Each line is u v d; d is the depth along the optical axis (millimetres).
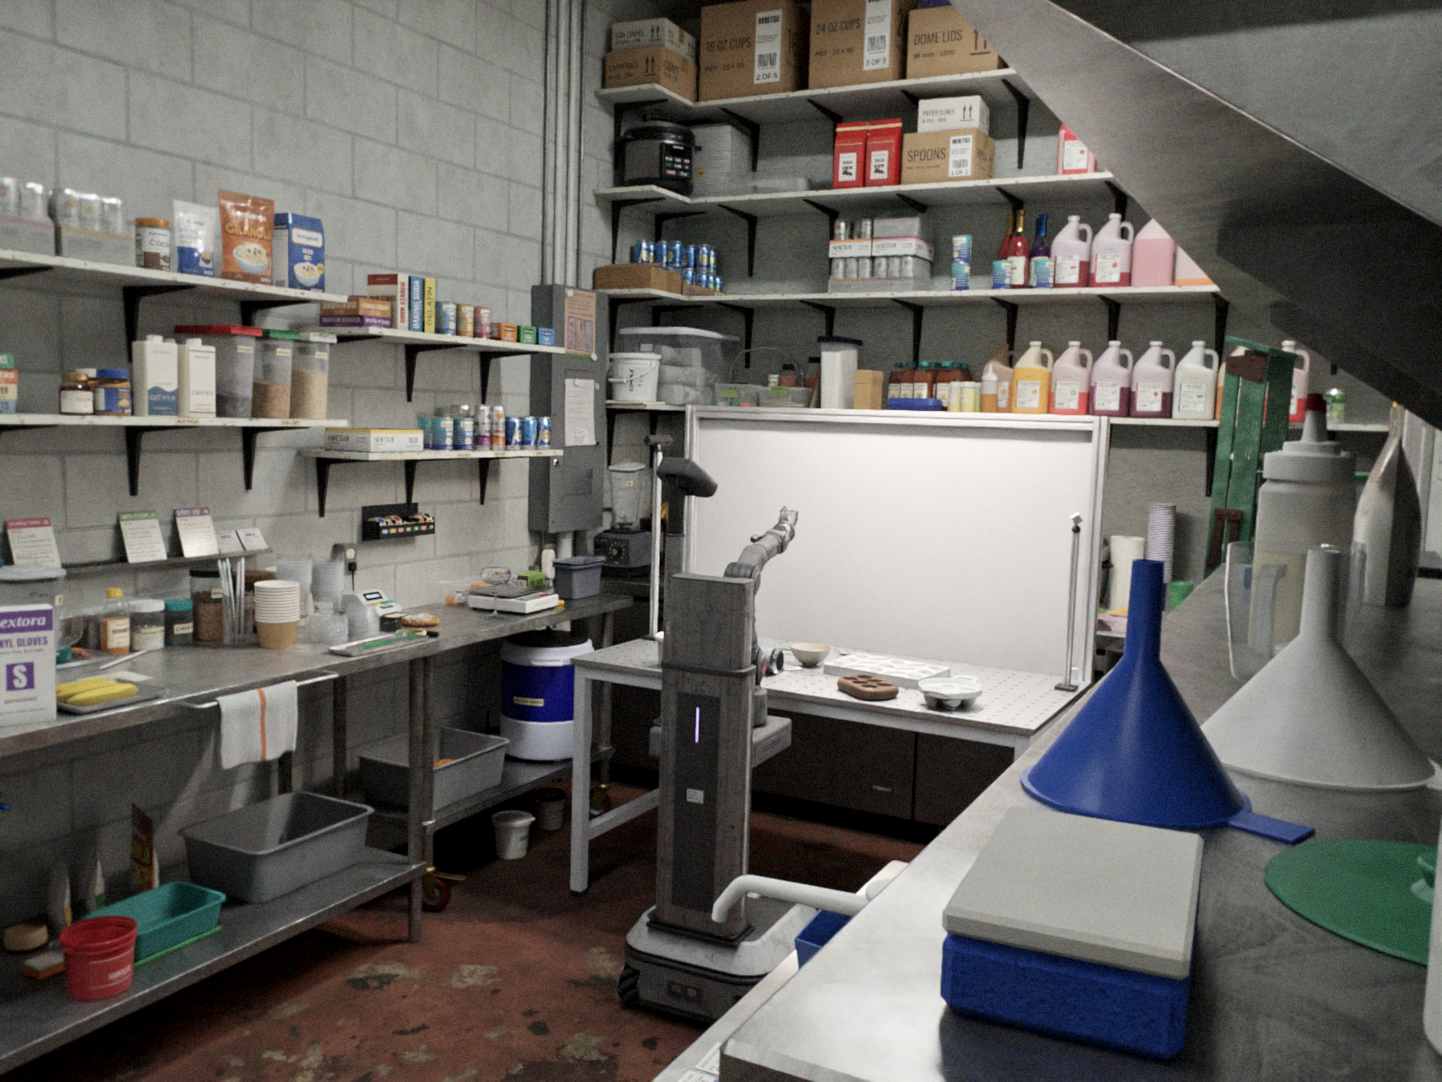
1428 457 2080
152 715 2644
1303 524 897
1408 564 1201
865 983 363
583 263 5076
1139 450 4813
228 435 3542
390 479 4152
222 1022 3046
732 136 5290
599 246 5169
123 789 3320
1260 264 880
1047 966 332
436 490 4364
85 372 2962
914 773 4494
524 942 3557
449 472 4420
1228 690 789
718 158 5293
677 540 3152
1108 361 4546
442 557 4424
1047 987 331
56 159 3021
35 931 2890
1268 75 317
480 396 4546
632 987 3168
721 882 3020
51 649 2464
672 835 3072
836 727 4606
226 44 3435
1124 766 529
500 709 4801
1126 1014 323
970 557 3903
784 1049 324
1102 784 529
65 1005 2631
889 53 4787
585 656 3854
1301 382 4239
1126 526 4858
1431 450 2077
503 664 4441
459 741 4234
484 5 4400
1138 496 4827
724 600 2972
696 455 4358
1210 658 898
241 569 3355
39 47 2959
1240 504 3840
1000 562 3855
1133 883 364
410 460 4208
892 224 4933
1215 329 4646
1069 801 535
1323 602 620
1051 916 338
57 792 3149
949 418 3872
